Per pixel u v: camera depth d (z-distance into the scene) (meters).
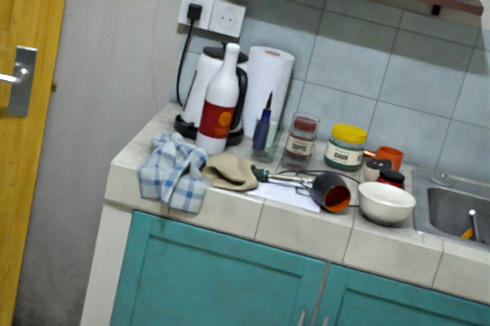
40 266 3.019
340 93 2.699
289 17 2.655
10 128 2.147
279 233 2.218
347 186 2.222
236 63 2.374
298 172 2.430
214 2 2.635
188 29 2.707
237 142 2.541
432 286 2.202
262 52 2.597
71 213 2.947
